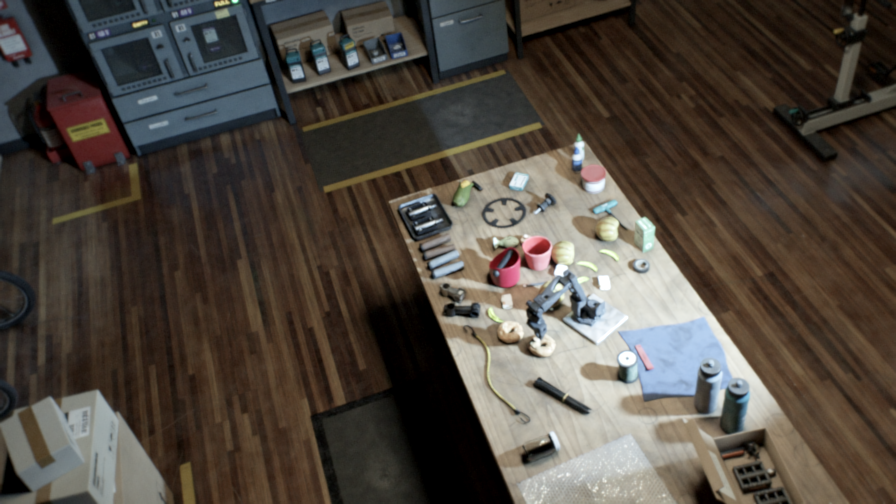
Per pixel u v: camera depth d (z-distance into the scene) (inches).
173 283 186.56
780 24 228.79
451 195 145.45
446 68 224.85
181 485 152.10
